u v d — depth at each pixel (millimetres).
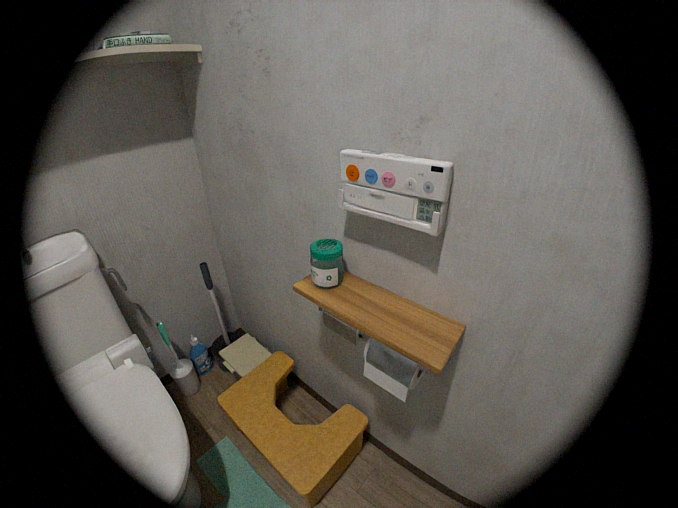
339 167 574
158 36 669
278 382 973
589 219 323
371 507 761
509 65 320
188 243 1082
